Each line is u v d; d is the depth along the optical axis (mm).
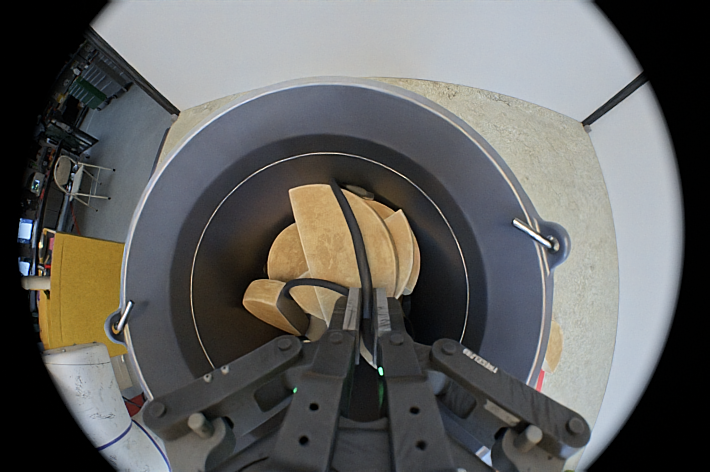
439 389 57
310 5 219
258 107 126
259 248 273
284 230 283
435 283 210
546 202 313
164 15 157
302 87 119
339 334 69
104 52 146
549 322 78
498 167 98
